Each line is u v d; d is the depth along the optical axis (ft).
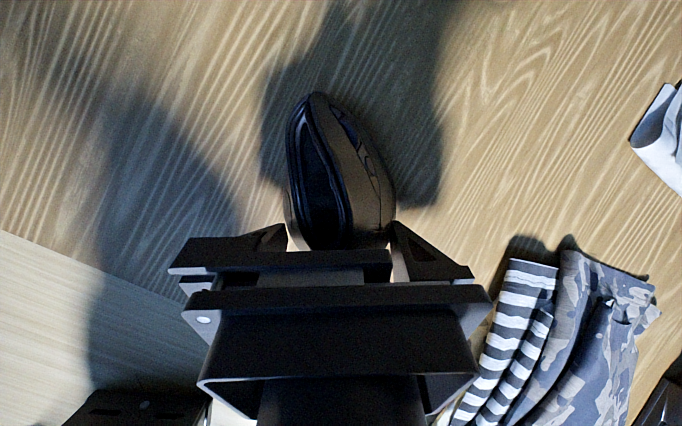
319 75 0.529
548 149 0.599
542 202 0.620
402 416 0.212
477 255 0.627
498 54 0.554
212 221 0.558
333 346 0.232
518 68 0.563
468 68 0.553
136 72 0.499
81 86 0.494
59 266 0.552
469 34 0.542
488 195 0.605
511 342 0.575
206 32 0.498
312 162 0.359
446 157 0.581
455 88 0.558
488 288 0.645
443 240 0.613
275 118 0.535
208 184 0.544
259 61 0.515
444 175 0.587
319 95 0.359
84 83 0.494
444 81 0.553
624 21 0.567
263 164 0.548
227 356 0.226
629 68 0.585
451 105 0.563
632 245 0.662
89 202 0.529
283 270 0.297
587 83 0.582
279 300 0.257
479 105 0.568
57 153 0.509
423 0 0.523
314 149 0.354
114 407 0.564
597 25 0.563
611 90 0.590
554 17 0.552
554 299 0.609
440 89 0.555
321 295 0.261
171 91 0.509
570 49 0.566
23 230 0.527
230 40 0.504
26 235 0.529
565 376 0.563
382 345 0.232
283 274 0.292
